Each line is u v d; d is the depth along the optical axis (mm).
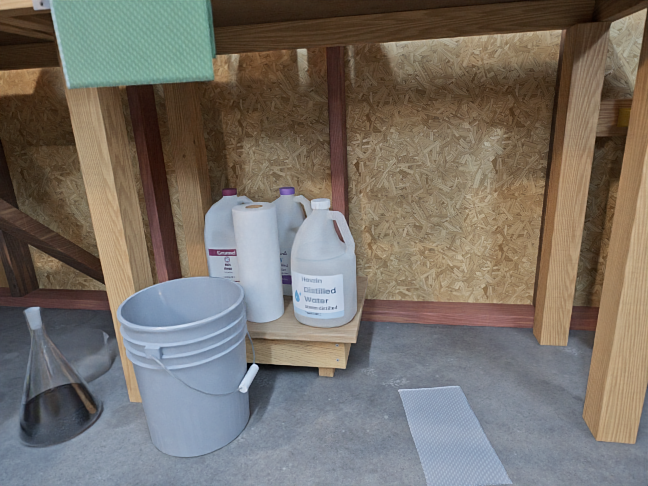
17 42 1199
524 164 1213
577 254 1083
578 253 1082
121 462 835
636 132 698
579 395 965
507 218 1265
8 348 1283
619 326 759
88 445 883
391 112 1234
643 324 750
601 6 926
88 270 1256
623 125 1018
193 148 1177
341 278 953
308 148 1306
